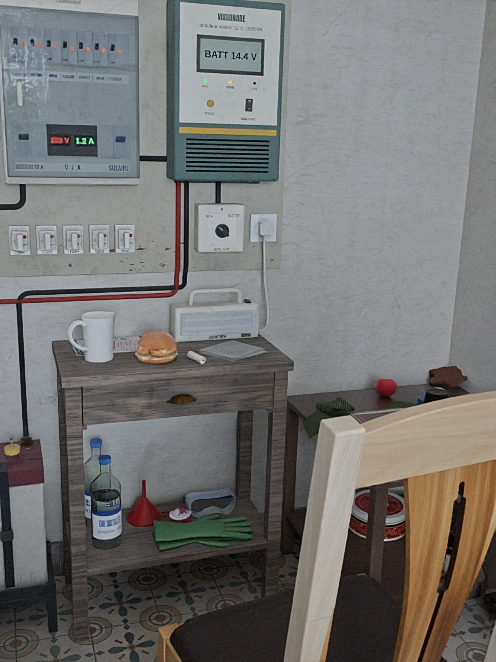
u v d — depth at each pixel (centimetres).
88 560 204.0
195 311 213.9
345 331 244.9
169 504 235.8
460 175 243.3
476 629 214.4
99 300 216.4
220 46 196.0
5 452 198.8
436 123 235.8
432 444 90.6
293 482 242.6
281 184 222.8
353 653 132.1
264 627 137.1
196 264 220.9
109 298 215.0
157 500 239.1
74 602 200.4
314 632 93.1
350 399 236.4
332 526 86.9
